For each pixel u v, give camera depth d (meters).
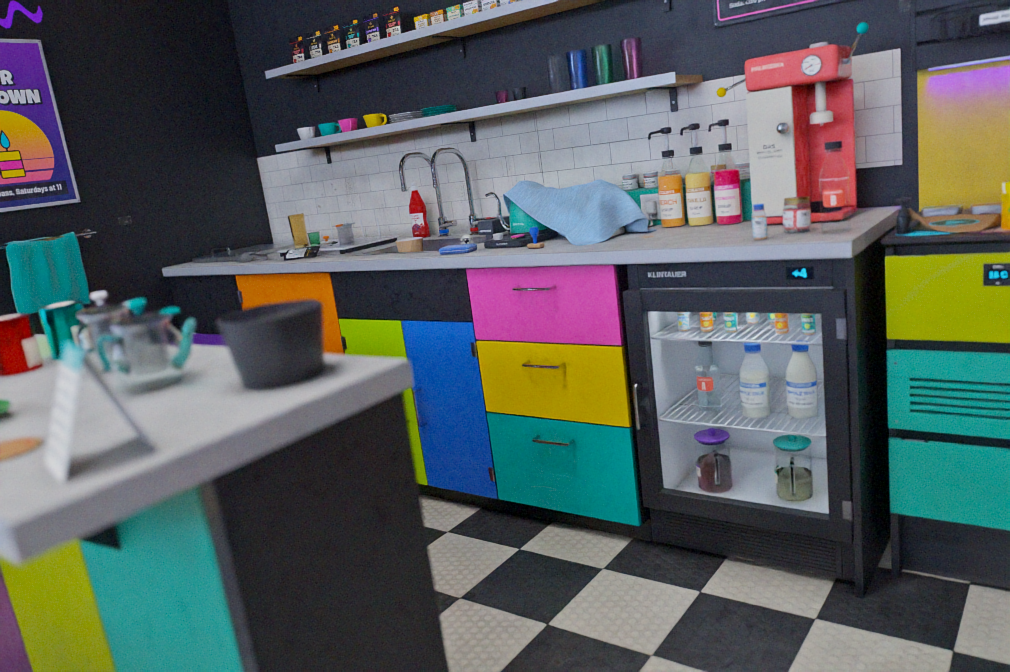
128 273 3.339
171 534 1.053
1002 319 1.733
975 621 1.836
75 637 1.376
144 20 3.358
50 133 3.055
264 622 1.019
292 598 1.054
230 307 3.265
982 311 1.752
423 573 1.265
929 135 2.148
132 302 1.212
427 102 3.137
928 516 1.938
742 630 1.921
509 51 2.855
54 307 1.572
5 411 1.224
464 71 2.994
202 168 3.602
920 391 1.873
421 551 1.259
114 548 1.153
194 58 3.552
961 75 2.068
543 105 2.596
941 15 2.043
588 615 2.067
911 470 1.933
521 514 2.692
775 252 1.856
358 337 2.842
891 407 1.922
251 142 3.808
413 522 1.242
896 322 1.865
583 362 2.290
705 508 2.183
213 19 3.622
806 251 1.814
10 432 1.098
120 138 3.292
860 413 1.880
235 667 1.046
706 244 1.985
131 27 3.314
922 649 1.767
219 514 0.963
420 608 1.262
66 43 3.105
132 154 3.336
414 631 1.252
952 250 1.795
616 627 2.000
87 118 3.181
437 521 2.728
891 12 2.124
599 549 2.395
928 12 2.071
